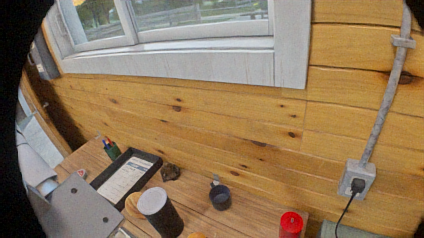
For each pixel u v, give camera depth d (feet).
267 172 2.187
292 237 1.846
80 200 0.621
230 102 1.827
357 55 1.099
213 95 1.879
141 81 2.315
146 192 2.033
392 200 1.568
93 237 0.604
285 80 1.372
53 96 4.850
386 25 0.931
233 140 2.139
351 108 1.313
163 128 2.723
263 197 2.546
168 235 2.123
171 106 2.323
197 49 1.645
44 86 4.869
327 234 2.022
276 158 1.980
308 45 1.164
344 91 1.267
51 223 0.532
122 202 2.591
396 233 1.769
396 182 1.448
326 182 1.841
